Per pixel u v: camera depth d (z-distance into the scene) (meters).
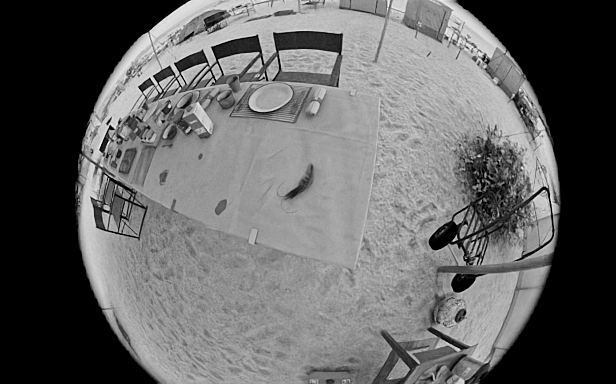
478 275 0.787
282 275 1.290
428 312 1.158
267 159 0.729
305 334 1.159
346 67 1.868
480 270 0.702
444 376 0.381
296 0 4.006
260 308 1.217
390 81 1.807
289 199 0.686
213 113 0.818
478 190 1.324
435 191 1.437
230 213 0.674
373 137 0.750
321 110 0.791
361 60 1.931
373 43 2.139
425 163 1.507
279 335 1.153
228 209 0.679
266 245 0.645
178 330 1.076
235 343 1.108
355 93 0.823
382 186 1.452
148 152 0.784
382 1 2.200
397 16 3.315
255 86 0.851
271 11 3.200
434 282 1.231
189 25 2.706
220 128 0.784
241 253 1.331
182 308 1.167
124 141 0.825
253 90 0.842
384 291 1.241
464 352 0.426
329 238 0.647
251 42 0.971
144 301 1.114
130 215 1.411
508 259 1.181
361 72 1.841
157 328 1.022
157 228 1.375
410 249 1.318
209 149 0.753
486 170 1.266
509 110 2.081
